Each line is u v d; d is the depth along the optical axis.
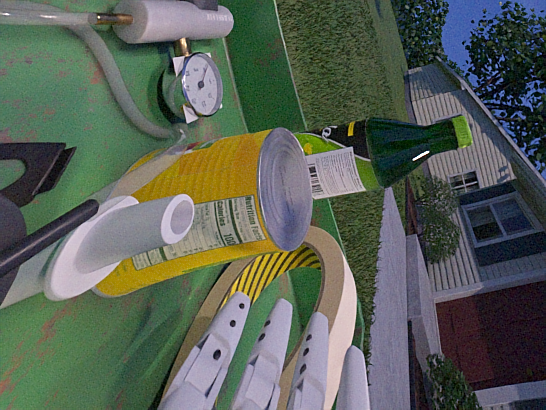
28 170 0.135
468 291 3.948
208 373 0.091
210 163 0.163
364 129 0.246
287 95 0.319
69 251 0.116
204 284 0.204
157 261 0.148
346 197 2.195
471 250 4.662
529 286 3.868
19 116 0.137
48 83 0.148
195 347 0.095
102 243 0.117
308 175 0.216
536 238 4.507
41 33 0.150
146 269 0.149
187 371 0.088
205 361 0.093
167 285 0.181
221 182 0.153
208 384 0.089
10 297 0.118
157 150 0.191
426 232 4.508
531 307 3.618
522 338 3.360
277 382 0.103
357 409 0.106
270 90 0.321
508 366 3.184
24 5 0.148
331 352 0.164
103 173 0.161
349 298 0.189
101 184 0.159
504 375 3.135
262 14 0.328
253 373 0.098
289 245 0.159
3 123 0.133
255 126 0.319
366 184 0.230
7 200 0.082
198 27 0.240
